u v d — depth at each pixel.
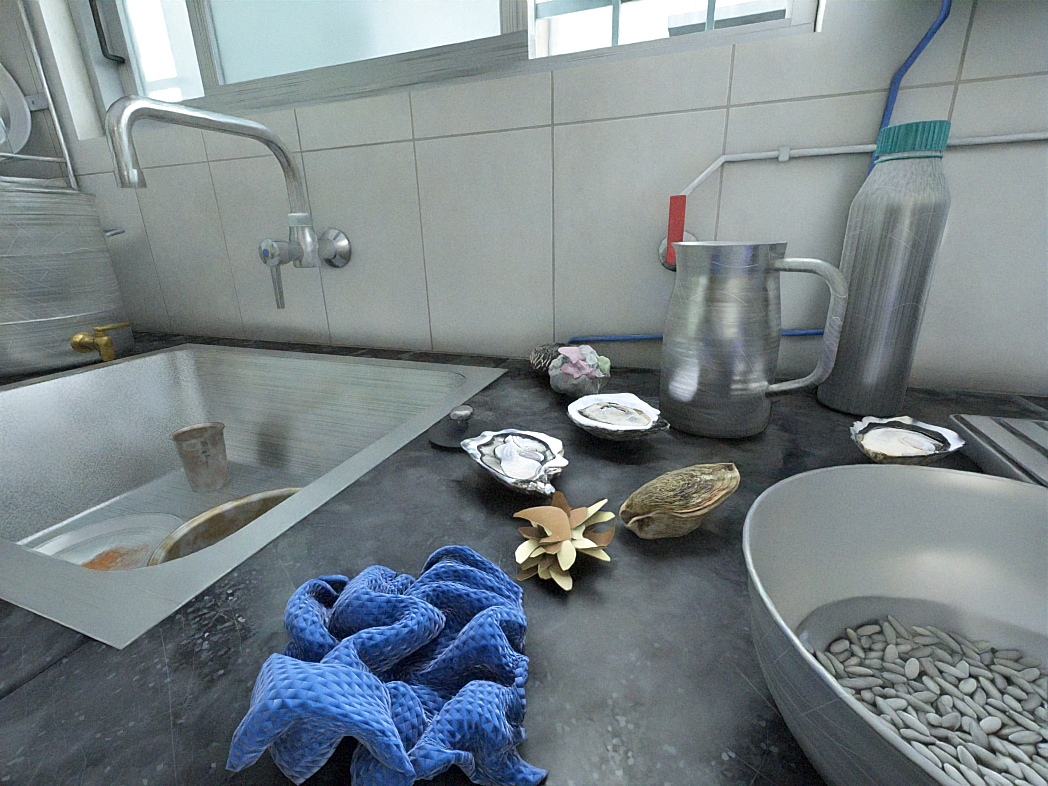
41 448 0.649
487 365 0.669
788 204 0.525
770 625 0.141
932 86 0.455
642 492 0.296
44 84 0.854
